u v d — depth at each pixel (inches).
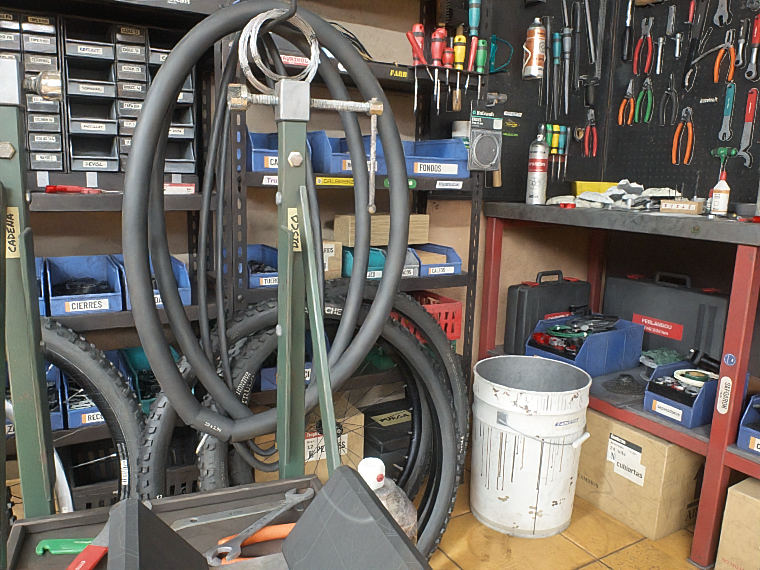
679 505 63.79
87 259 58.38
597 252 93.87
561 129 86.61
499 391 61.36
